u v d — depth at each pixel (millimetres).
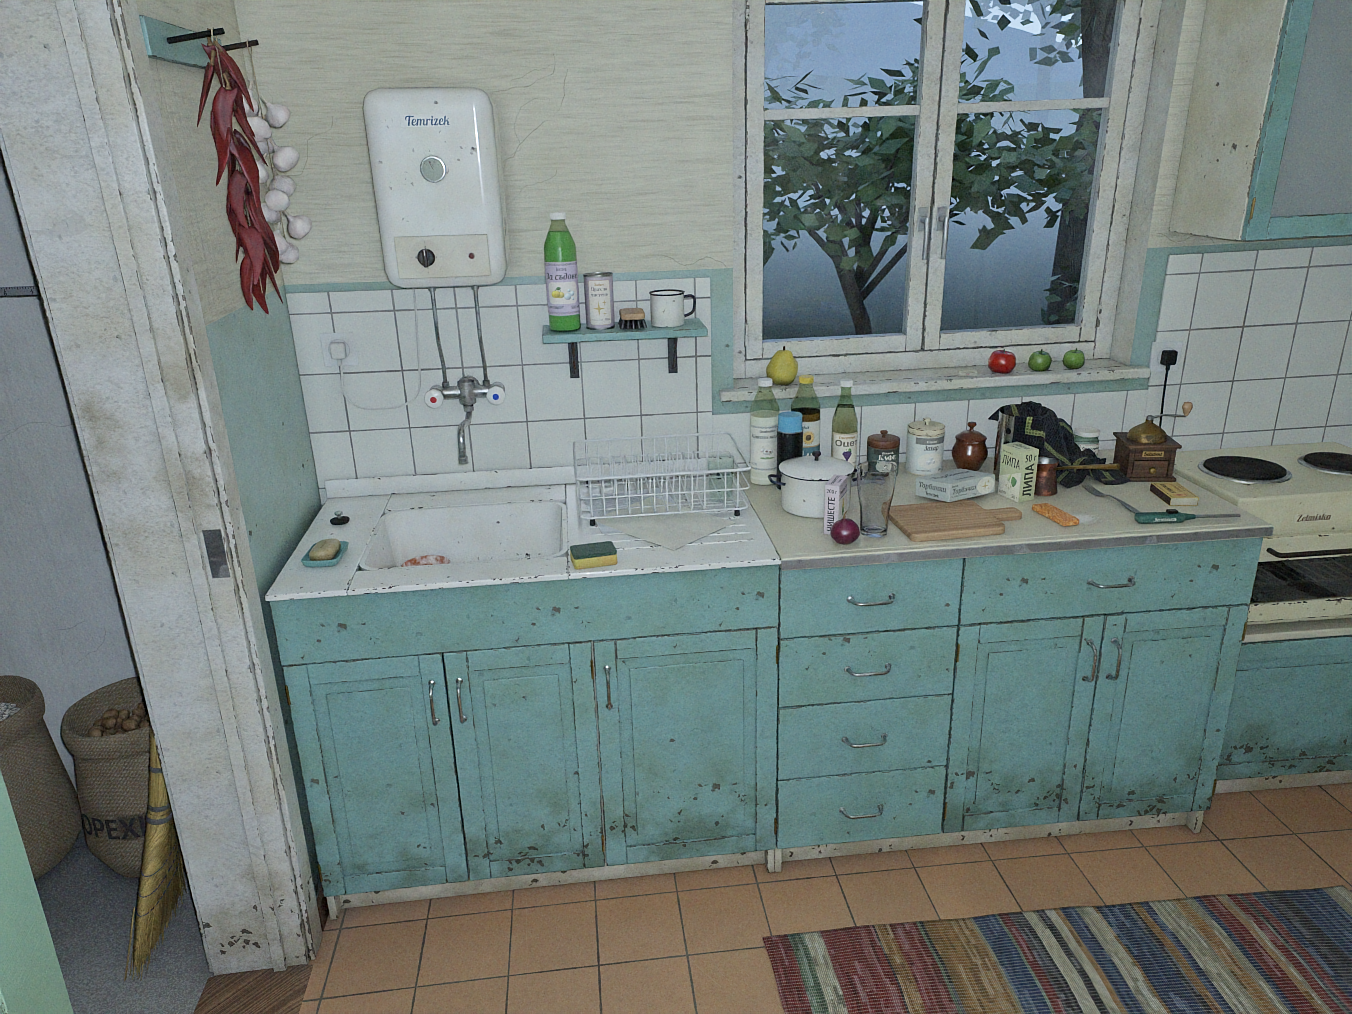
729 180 2421
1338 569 2586
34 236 1656
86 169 1630
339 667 2114
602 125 2344
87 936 2351
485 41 2255
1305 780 2744
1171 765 2469
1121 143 2606
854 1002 2096
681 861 2468
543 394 2545
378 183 2104
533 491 2575
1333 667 2555
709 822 2372
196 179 1864
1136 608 2293
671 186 2410
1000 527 2212
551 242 2309
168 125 1752
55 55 1571
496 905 2391
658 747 2281
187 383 1765
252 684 1984
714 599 2160
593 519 2328
